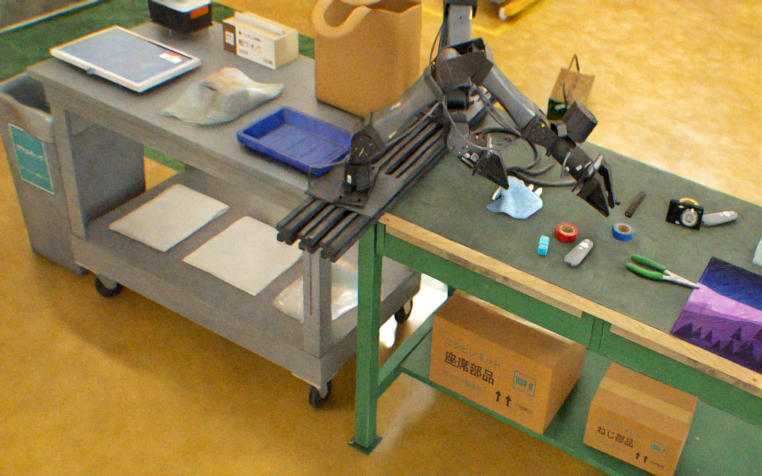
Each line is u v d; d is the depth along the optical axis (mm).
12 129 2966
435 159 2437
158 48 2794
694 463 2624
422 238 2211
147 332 3022
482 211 2291
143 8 5086
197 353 2978
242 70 2841
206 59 2865
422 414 2909
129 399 2777
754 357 1980
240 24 2891
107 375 2842
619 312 2041
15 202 3485
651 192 2496
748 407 2052
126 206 3132
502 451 2832
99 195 3136
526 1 5859
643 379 2652
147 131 2573
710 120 5014
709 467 2620
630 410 2539
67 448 2596
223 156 2432
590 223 2322
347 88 2678
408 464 2735
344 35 2428
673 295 2123
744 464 2650
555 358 2534
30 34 4627
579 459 2599
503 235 2219
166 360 2932
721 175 4515
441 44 2421
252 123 2497
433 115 2536
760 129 5016
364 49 2592
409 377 3036
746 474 2620
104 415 2712
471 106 2640
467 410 2953
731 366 1966
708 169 4546
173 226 3063
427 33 5404
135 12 5028
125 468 2570
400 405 2926
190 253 2977
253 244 3057
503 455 2820
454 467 2752
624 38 5815
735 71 5644
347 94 2689
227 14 5191
